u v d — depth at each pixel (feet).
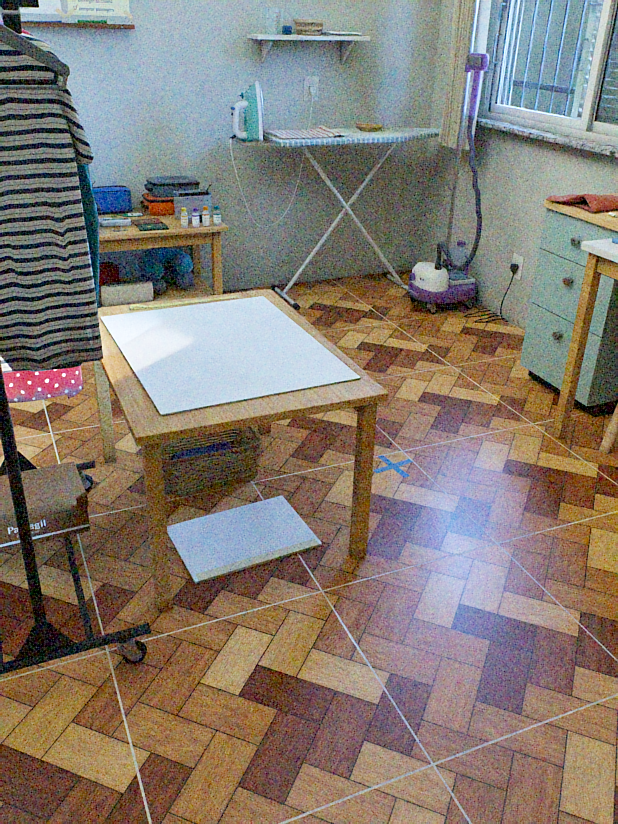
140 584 6.964
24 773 5.260
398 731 5.626
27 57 4.796
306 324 7.879
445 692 5.957
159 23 11.831
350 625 6.569
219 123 12.835
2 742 5.472
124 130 12.294
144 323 7.730
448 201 14.226
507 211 12.699
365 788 5.215
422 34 13.566
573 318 9.881
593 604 6.892
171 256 12.683
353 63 13.298
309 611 6.707
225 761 5.370
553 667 6.218
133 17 11.657
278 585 6.996
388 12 13.158
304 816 5.027
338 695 5.902
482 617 6.701
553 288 10.137
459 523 7.918
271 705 5.802
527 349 10.838
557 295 10.088
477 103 12.292
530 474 8.798
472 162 11.961
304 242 14.409
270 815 5.027
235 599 6.818
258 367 6.861
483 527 7.868
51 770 5.283
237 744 5.493
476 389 10.745
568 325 9.987
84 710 5.725
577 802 5.176
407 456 9.080
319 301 13.810
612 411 10.181
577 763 5.439
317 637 6.434
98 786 5.183
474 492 8.437
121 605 6.718
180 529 7.657
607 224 9.038
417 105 14.112
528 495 8.414
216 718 5.686
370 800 5.138
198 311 8.074
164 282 12.406
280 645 6.343
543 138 11.198
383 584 7.046
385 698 5.889
